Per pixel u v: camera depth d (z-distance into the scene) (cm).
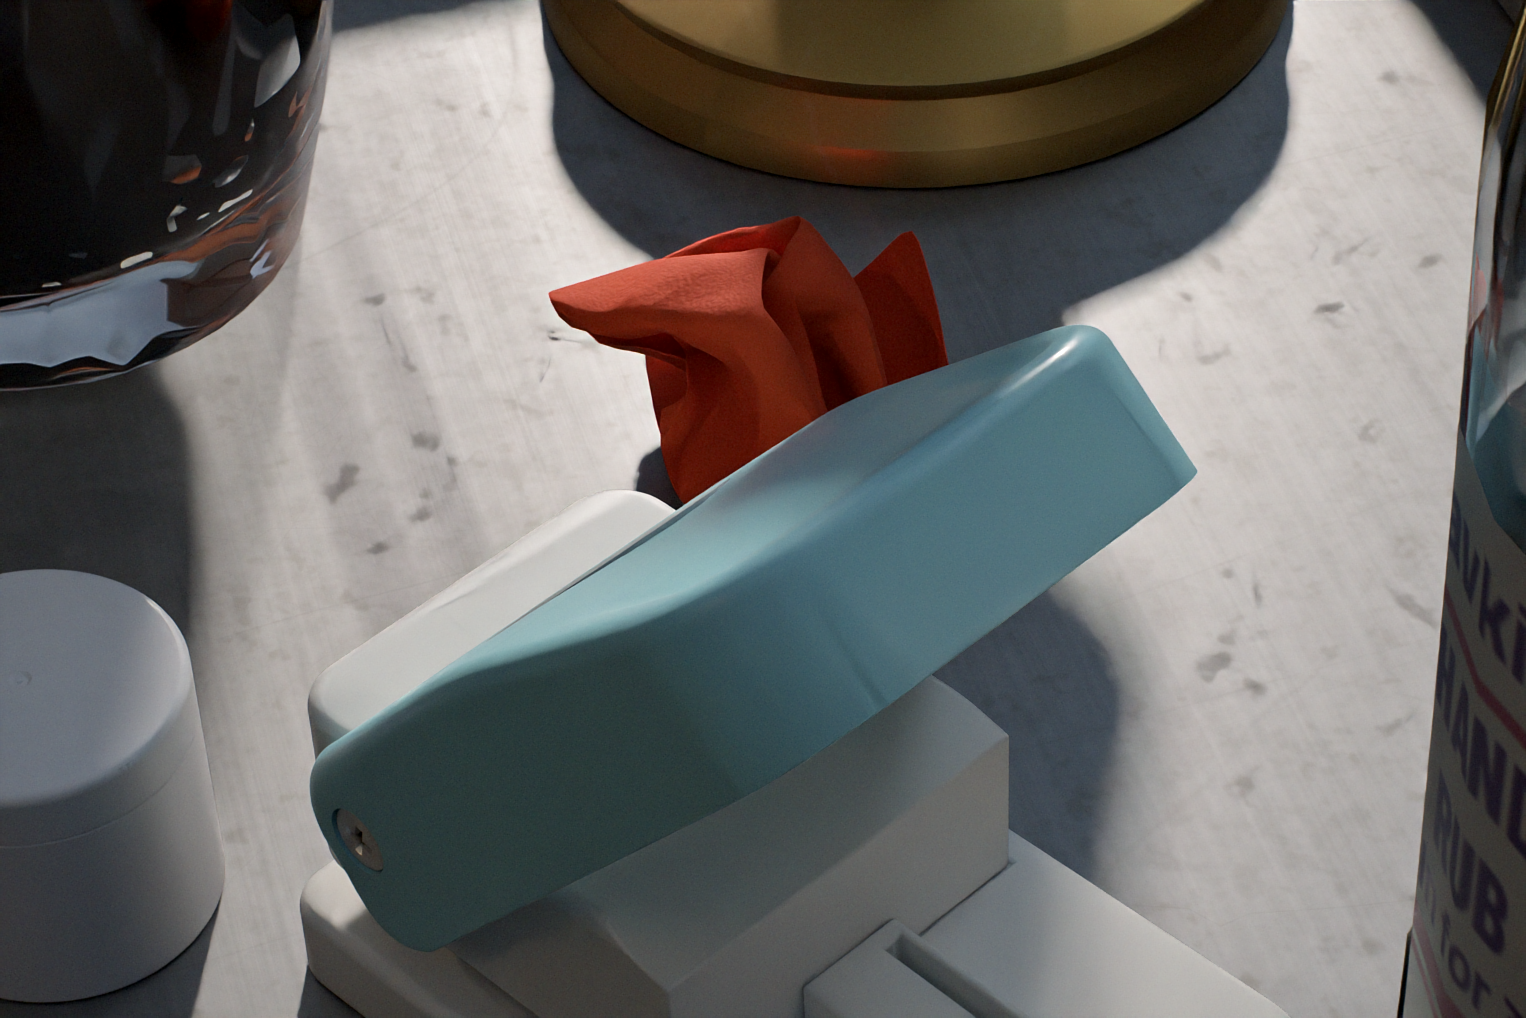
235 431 45.9
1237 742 41.9
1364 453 45.0
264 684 43.0
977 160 48.4
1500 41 50.3
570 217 48.4
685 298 43.6
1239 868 40.6
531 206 48.6
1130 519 33.4
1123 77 48.7
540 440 45.6
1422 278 47.1
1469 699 28.1
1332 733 41.9
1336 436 45.2
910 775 37.5
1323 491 44.5
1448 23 50.6
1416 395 45.6
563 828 34.7
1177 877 40.6
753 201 48.5
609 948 36.1
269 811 41.7
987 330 46.7
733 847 36.8
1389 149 48.8
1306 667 42.6
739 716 32.1
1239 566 43.7
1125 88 48.7
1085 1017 37.5
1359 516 44.2
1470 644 27.9
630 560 35.4
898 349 45.4
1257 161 48.7
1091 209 48.2
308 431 45.8
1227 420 45.4
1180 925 40.1
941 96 48.2
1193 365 46.1
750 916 36.4
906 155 48.3
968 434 32.9
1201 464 44.9
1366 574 43.6
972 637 32.5
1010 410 33.2
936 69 48.1
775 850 36.8
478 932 37.8
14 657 39.5
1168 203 48.2
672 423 43.7
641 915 36.2
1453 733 28.7
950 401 34.8
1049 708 42.3
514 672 34.1
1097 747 41.9
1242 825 41.0
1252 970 39.6
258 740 42.4
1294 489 44.6
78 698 39.0
